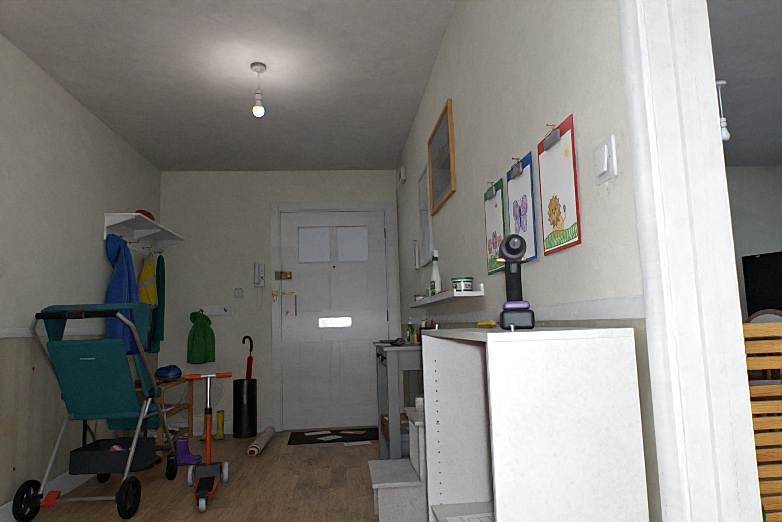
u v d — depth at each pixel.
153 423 3.281
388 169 5.122
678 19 0.964
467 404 1.728
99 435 3.568
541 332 0.977
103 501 2.926
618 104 1.074
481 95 2.080
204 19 2.543
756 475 0.894
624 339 0.989
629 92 1.004
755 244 5.327
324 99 3.491
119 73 3.044
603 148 1.112
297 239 4.976
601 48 1.137
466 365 1.742
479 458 1.711
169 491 3.074
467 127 2.313
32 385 2.804
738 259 5.291
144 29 2.609
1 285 2.565
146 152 4.403
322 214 5.029
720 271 0.926
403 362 2.901
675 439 0.897
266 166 4.897
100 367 2.801
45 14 2.456
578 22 1.241
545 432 0.956
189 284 4.843
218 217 4.938
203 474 3.118
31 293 2.816
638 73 0.981
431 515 1.676
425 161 3.426
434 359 1.735
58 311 2.918
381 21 2.612
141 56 2.865
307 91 3.364
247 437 4.509
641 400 1.014
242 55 2.892
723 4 2.555
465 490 1.695
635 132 0.987
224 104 3.516
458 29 2.438
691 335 0.908
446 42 2.704
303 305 4.913
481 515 1.569
